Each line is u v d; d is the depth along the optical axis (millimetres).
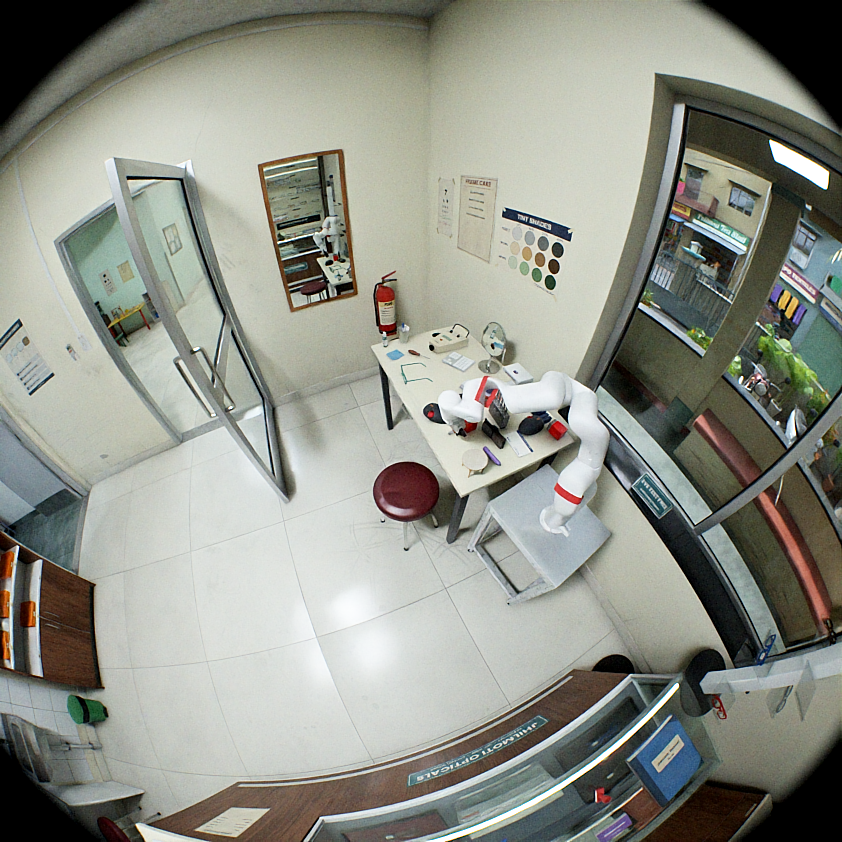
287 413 2407
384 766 760
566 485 790
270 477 1620
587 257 872
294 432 2270
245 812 305
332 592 1503
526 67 475
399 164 1383
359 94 902
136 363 3228
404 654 1286
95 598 1153
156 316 4077
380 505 1351
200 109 581
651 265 758
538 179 857
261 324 1864
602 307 917
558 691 929
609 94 354
